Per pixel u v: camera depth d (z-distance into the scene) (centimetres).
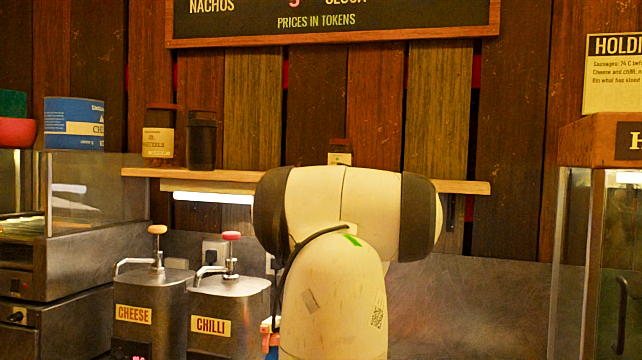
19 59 188.4
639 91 126.5
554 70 132.8
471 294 141.3
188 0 162.7
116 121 176.3
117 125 176.3
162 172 143.3
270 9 154.1
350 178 54.1
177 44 163.9
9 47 189.6
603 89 129.0
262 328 110.4
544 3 132.8
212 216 166.5
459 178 141.5
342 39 146.9
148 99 171.8
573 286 133.2
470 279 141.2
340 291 45.1
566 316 134.0
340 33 147.0
